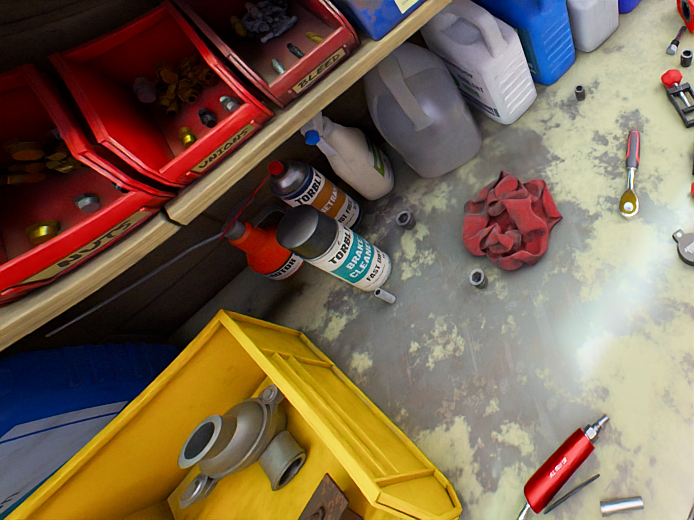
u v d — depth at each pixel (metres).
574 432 0.580
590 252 0.720
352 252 0.676
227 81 0.410
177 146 0.459
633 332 0.643
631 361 0.623
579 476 0.566
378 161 0.831
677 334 0.629
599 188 0.778
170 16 0.503
